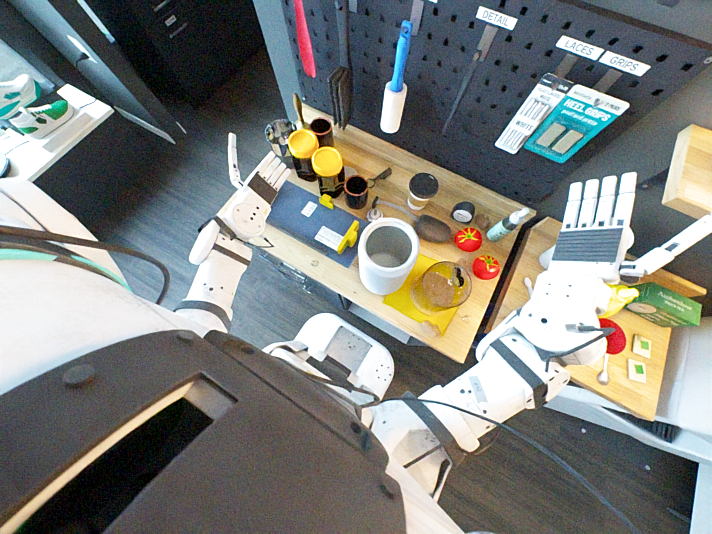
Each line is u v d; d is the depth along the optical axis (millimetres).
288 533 58
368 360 1138
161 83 1971
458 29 458
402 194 801
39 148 1429
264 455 70
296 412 95
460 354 655
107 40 1376
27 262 93
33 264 93
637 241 653
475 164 686
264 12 646
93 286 101
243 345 125
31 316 76
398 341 1529
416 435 331
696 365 627
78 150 1505
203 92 1993
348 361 1286
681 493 1310
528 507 1286
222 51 1966
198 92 1959
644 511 1285
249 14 2008
